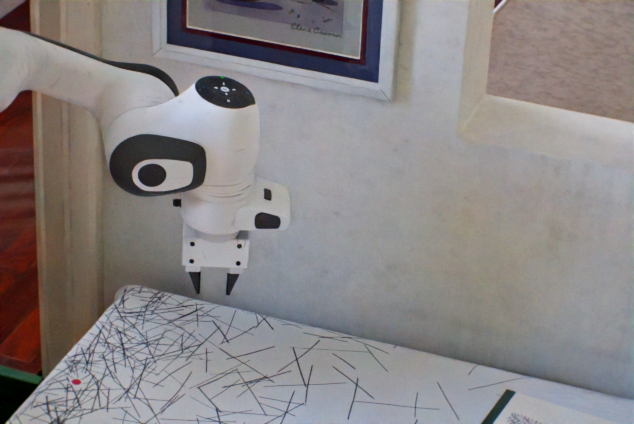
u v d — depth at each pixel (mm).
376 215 2387
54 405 2218
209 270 2524
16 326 2810
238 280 2514
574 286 2329
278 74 2319
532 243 2322
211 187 2013
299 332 2397
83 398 2236
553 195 2280
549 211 2292
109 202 2533
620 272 2295
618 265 2292
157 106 1983
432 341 2446
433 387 2297
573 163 2249
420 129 2305
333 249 2435
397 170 2344
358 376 2313
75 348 2335
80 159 2476
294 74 2312
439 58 2250
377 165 2352
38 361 2723
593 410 2264
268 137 2391
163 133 1961
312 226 2430
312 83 2307
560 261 2319
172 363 2319
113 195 2525
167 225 2515
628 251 2277
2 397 2699
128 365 2309
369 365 2337
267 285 2501
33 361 2723
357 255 2426
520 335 2392
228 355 2343
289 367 2324
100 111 2045
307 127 2363
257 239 2472
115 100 2020
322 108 2342
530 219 2307
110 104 2023
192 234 2087
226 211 2030
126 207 2526
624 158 2259
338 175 2380
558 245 2310
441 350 2447
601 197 2257
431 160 2320
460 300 2400
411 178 2342
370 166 2356
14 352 2742
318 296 2479
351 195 2386
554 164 2260
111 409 2218
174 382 2280
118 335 2372
